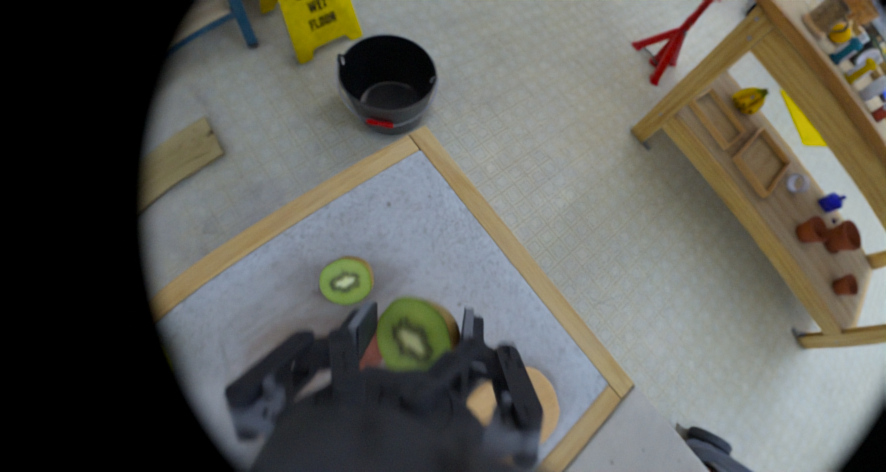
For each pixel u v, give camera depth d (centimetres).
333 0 123.9
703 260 161.5
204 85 115.4
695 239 164.1
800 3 103.6
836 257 158.6
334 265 36.3
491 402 39.0
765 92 163.4
